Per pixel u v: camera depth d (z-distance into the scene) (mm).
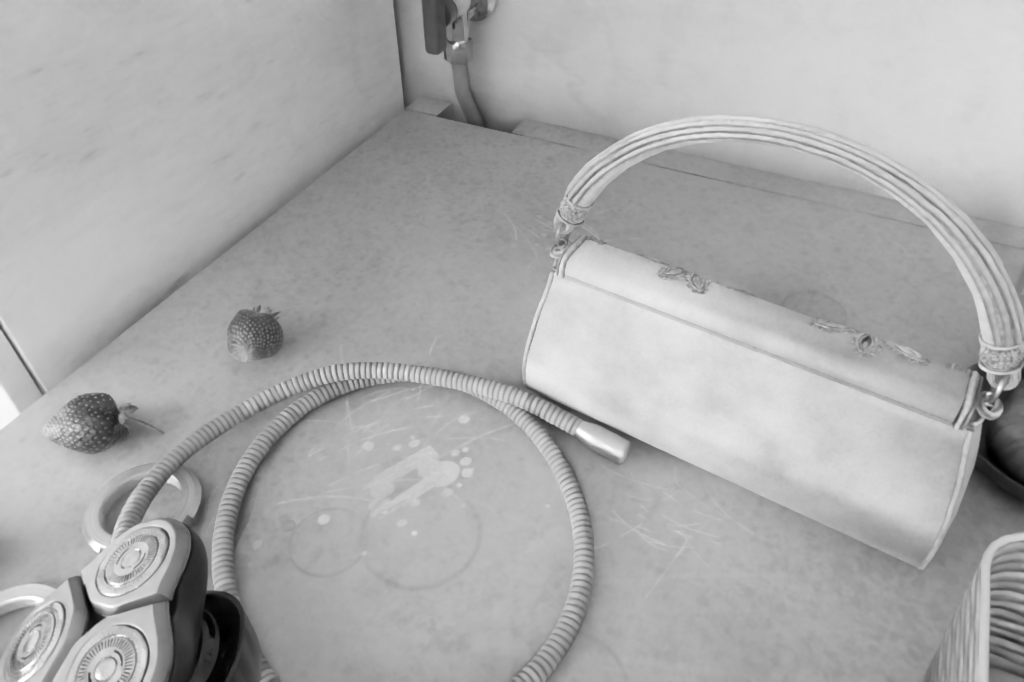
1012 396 412
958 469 317
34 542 385
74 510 399
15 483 412
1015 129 546
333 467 419
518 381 467
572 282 378
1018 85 528
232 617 216
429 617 355
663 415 389
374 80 702
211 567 374
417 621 353
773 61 590
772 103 610
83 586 205
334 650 343
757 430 362
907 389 310
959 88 545
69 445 409
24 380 465
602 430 417
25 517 396
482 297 526
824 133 279
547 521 393
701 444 385
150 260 524
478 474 415
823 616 354
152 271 528
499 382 437
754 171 648
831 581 367
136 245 509
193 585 200
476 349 488
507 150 677
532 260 557
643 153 322
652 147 316
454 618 354
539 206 610
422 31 711
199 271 570
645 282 359
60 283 465
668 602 360
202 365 478
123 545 206
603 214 601
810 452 352
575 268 372
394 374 447
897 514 342
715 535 386
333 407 451
